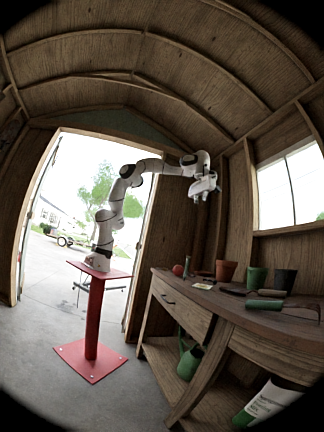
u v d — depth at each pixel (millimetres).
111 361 692
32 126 1151
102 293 818
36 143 1184
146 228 1350
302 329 115
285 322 175
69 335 851
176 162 1633
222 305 362
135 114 1569
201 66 753
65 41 437
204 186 713
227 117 1065
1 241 903
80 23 306
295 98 456
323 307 153
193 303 481
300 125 532
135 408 256
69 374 399
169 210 1497
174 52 723
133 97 1421
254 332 204
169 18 391
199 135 1451
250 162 982
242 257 964
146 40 672
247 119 949
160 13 352
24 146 1128
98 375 491
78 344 770
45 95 953
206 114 1173
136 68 1023
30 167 1134
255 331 203
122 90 1319
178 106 1265
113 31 486
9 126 784
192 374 441
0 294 741
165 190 1525
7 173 1023
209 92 948
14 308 749
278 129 750
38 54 416
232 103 913
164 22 443
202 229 1469
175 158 1585
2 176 971
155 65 922
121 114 1556
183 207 1550
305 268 447
